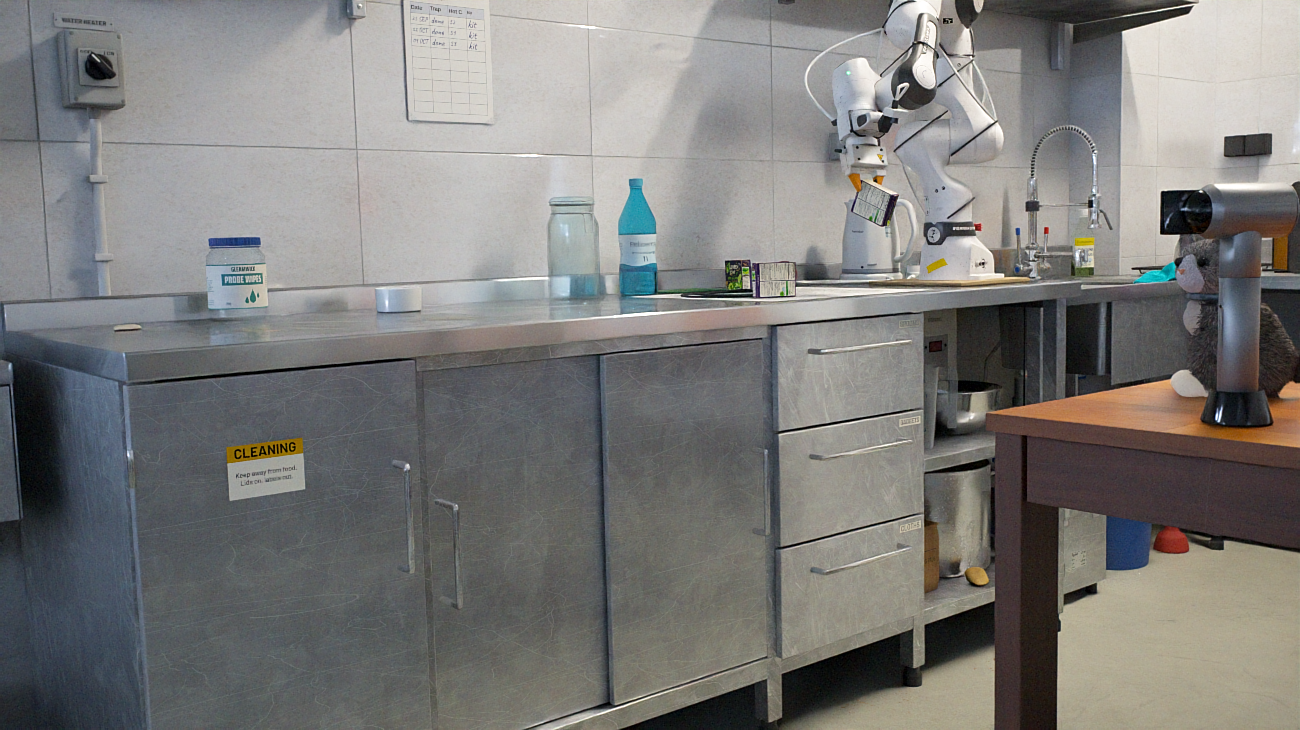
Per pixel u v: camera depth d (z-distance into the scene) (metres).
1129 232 4.077
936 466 2.723
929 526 2.841
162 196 2.286
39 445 1.984
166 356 1.614
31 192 2.145
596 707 2.187
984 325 3.919
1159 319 3.471
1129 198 4.064
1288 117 4.198
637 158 2.989
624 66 2.946
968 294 2.696
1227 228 1.424
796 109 3.323
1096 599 3.333
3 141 2.113
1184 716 2.525
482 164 2.715
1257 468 1.353
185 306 2.290
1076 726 2.488
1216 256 1.646
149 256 2.278
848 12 3.428
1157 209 4.182
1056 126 4.102
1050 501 1.561
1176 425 1.465
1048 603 1.642
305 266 2.471
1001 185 3.929
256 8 2.375
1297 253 3.738
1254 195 1.421
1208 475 1.397
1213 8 4.336
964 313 3.849
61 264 2.183
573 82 2.855
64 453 1.862
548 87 2.812
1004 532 1.612
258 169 2.398
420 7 2.590
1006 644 1.624
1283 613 3.173
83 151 2.194
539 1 2.782
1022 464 1.584
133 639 1.657
